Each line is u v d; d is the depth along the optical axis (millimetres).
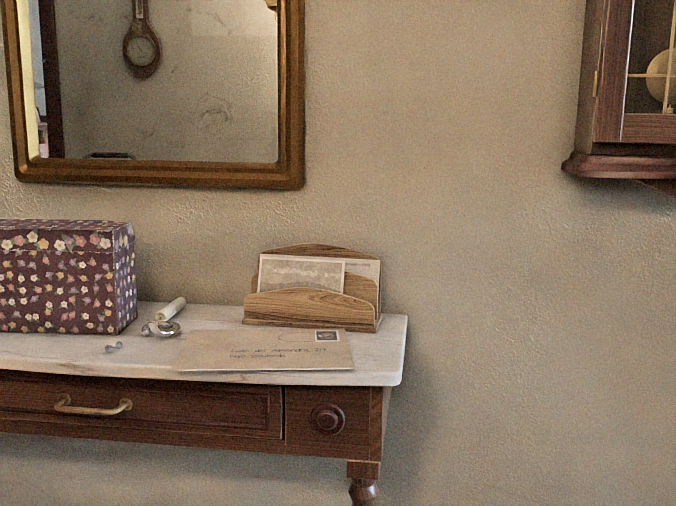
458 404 1234
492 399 1224
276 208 1207
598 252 1147
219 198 1217
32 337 1058
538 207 1146
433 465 1265
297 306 1115
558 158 1125
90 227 1075
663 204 1118
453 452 1254
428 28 1112
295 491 1314
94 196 1248
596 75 970
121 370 953
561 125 1114
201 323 1140
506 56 1104
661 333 1160
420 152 1153
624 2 934
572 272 1160
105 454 1354
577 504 1242
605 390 1193
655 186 982
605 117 967
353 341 1059
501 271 1176
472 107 1127
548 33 1089
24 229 1040
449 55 1116
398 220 1182
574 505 1244
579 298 1167
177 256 1250
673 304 1148
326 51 1141
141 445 1339
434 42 1115
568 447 1223
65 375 1014
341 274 1126
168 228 1241
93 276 1054
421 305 1207
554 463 1233
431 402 1241
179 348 1017
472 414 1235
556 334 1185
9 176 1262
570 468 1230
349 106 1154
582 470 1228
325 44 1139
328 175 1182
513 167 1138
